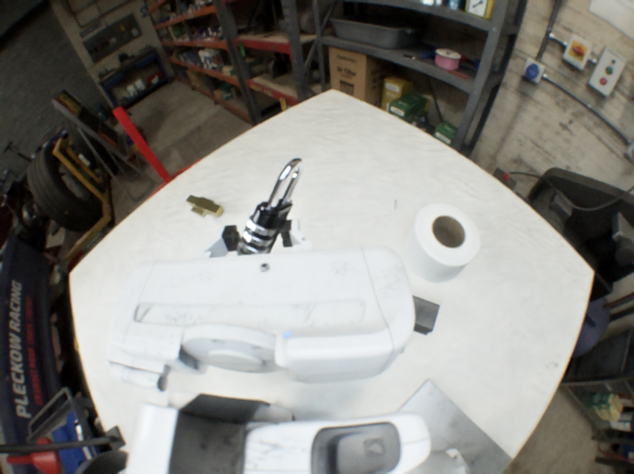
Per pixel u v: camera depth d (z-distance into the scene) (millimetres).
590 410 518
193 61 2481
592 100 400
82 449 302
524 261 472
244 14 1710
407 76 1138
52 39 1678
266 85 1599
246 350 104
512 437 272
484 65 515
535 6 353
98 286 574
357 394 392
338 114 845
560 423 662
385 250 139
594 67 306
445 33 768
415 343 428
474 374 370
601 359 542
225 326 97
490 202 575
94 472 61
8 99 1601
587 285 390
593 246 546
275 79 1645
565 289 406
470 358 390
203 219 650
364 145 735
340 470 51
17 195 1456
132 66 3343
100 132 1387
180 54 2709
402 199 610
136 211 714
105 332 493
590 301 564
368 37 816
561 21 310
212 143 2302
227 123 2478
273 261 142
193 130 2531
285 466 51
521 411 297
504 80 708
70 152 1503
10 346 487
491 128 935
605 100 346
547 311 394
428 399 355
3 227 1126
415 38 815
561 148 652
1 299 559
